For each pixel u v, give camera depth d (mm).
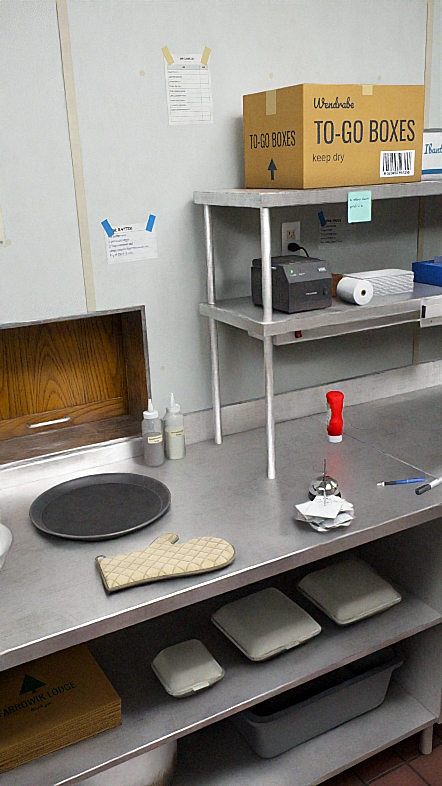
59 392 2203
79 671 1739
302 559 1609
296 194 1756
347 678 2266
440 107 2408
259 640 1809
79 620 1387
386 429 2289
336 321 1916
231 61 2010
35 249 1879
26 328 2104
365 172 1883
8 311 1885
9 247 1846
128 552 1624
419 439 2197
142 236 2010
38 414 2183
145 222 2004
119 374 2286
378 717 2107
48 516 1797
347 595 1971
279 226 2221
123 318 2205
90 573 1546
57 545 1667
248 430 2330
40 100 1792
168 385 2173
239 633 1856
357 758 1968
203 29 1948
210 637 1943
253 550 1610
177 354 2161
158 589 1477
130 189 1962
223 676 1794
